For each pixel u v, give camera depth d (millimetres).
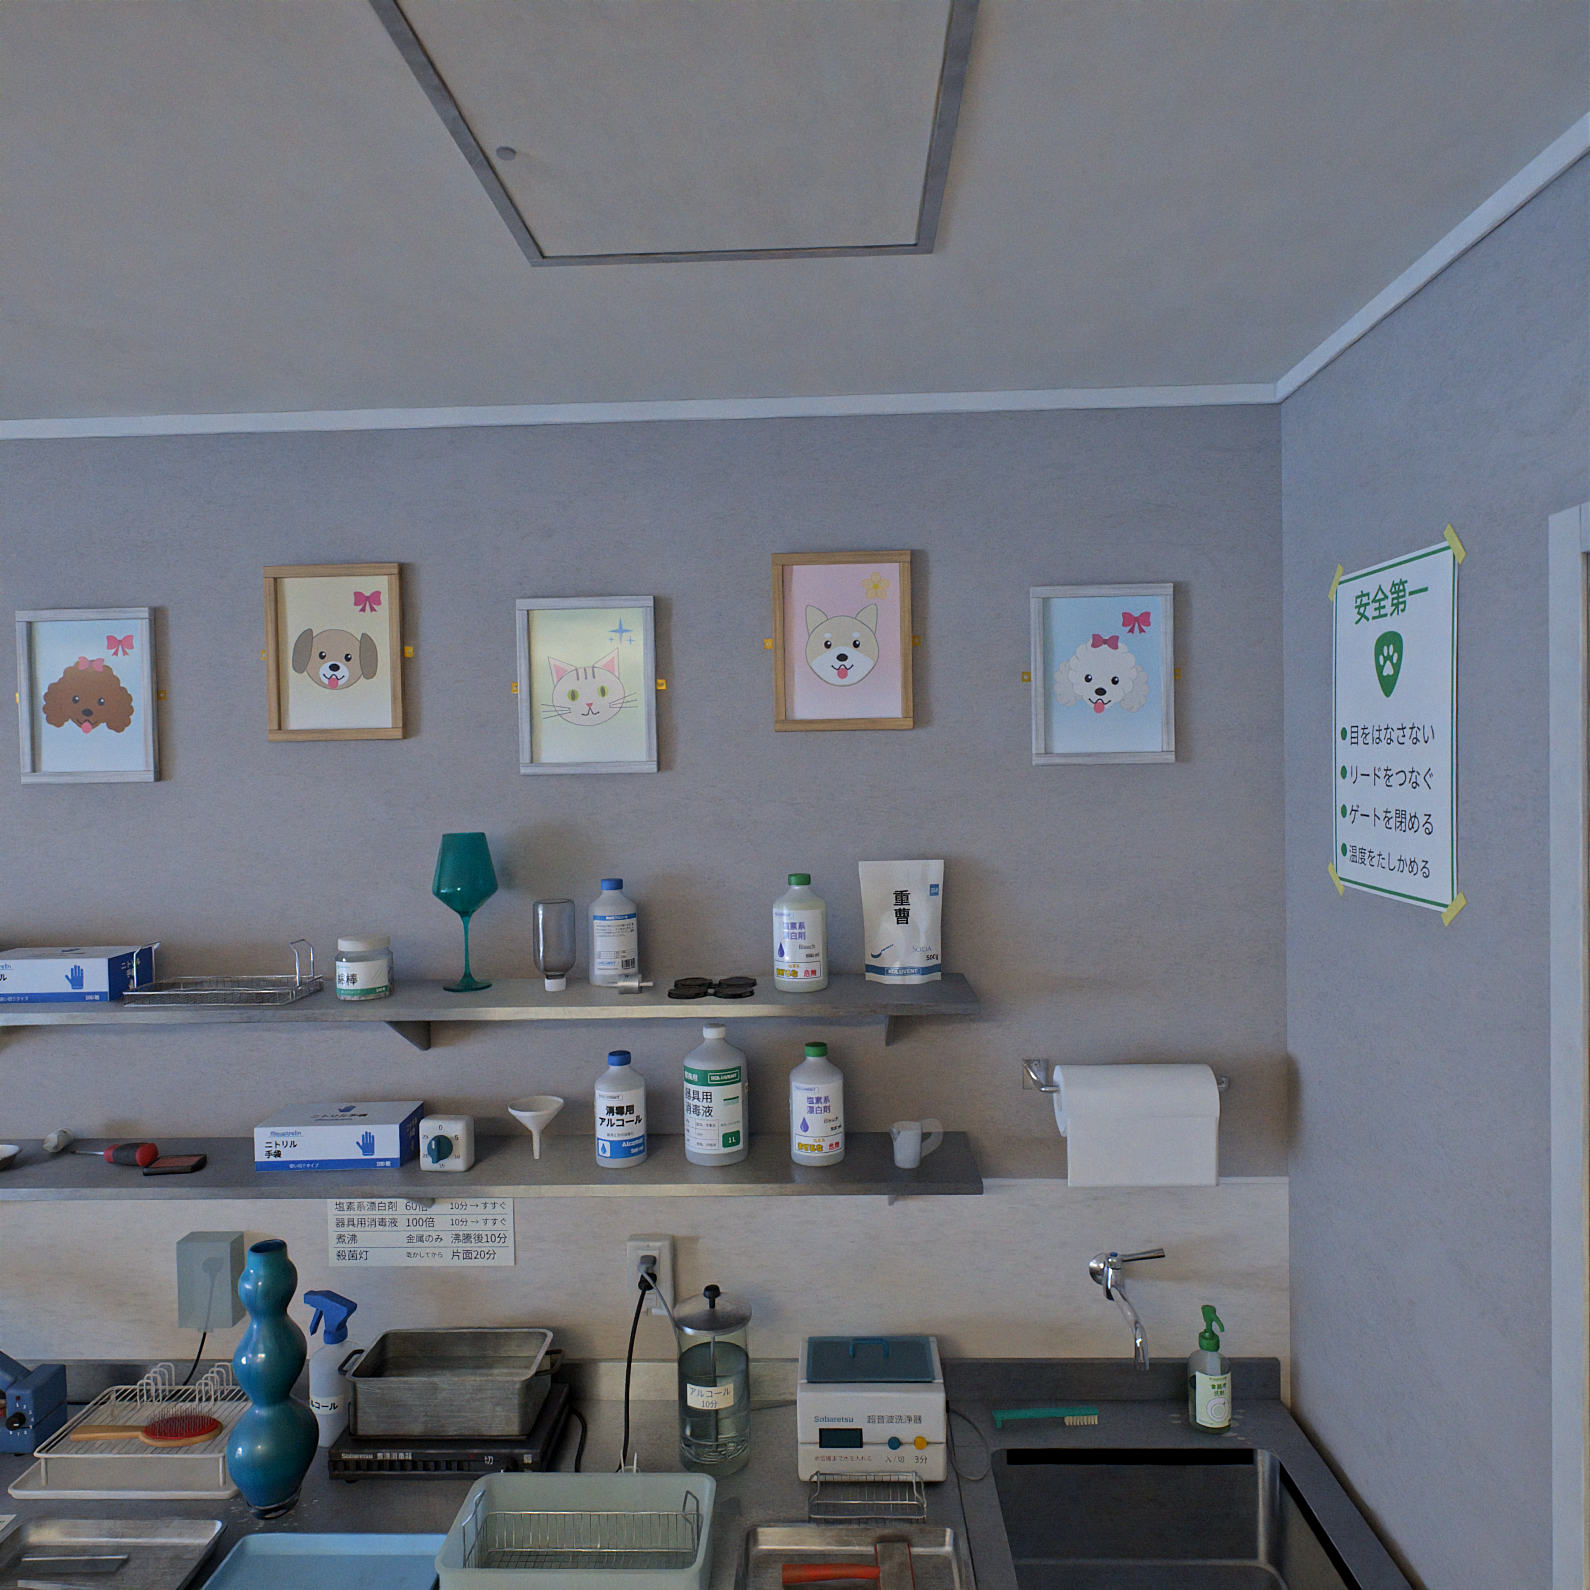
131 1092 1744
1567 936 1019
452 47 850
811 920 1565
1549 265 1040
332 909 1728
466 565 1709
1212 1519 1575
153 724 1717
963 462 1681
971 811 1693
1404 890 1319
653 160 1014
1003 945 1696
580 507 1701
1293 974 1657
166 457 1720
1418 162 1047
